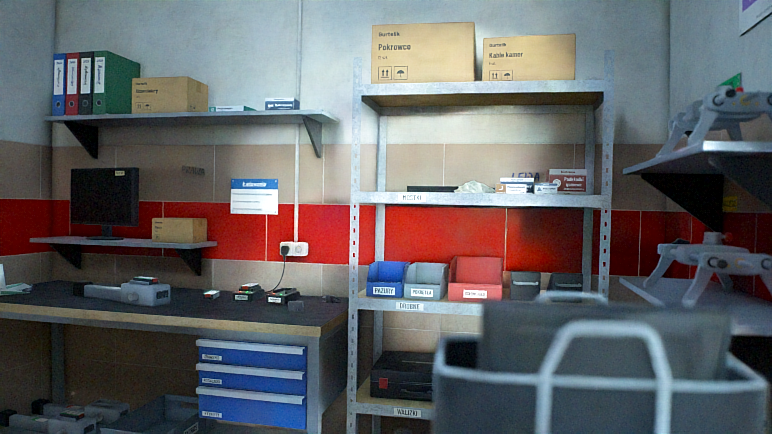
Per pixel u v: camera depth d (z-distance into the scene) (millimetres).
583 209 2631
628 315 720
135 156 3102
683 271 2266
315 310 2479
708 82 2025
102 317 2353
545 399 737
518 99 2530
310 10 2882
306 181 2903
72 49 3178
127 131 3114
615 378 741
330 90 2870
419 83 2269
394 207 2813
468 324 2752
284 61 2917
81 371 3209
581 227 2635
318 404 2209
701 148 1184
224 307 2499
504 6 2685
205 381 2294
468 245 2743
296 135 2899
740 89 1439
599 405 737
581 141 2629
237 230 2987
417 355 2656
